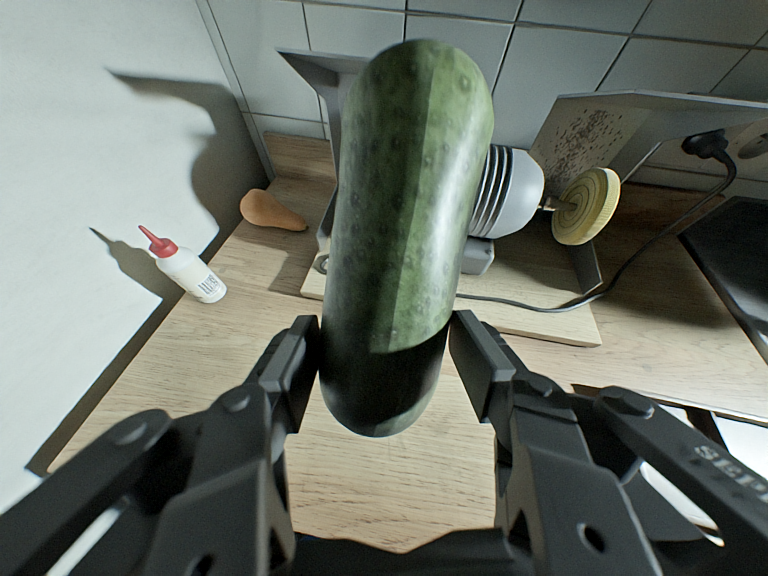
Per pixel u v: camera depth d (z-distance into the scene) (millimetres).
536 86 370
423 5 323
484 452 280
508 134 429
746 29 294
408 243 70
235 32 379
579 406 58
